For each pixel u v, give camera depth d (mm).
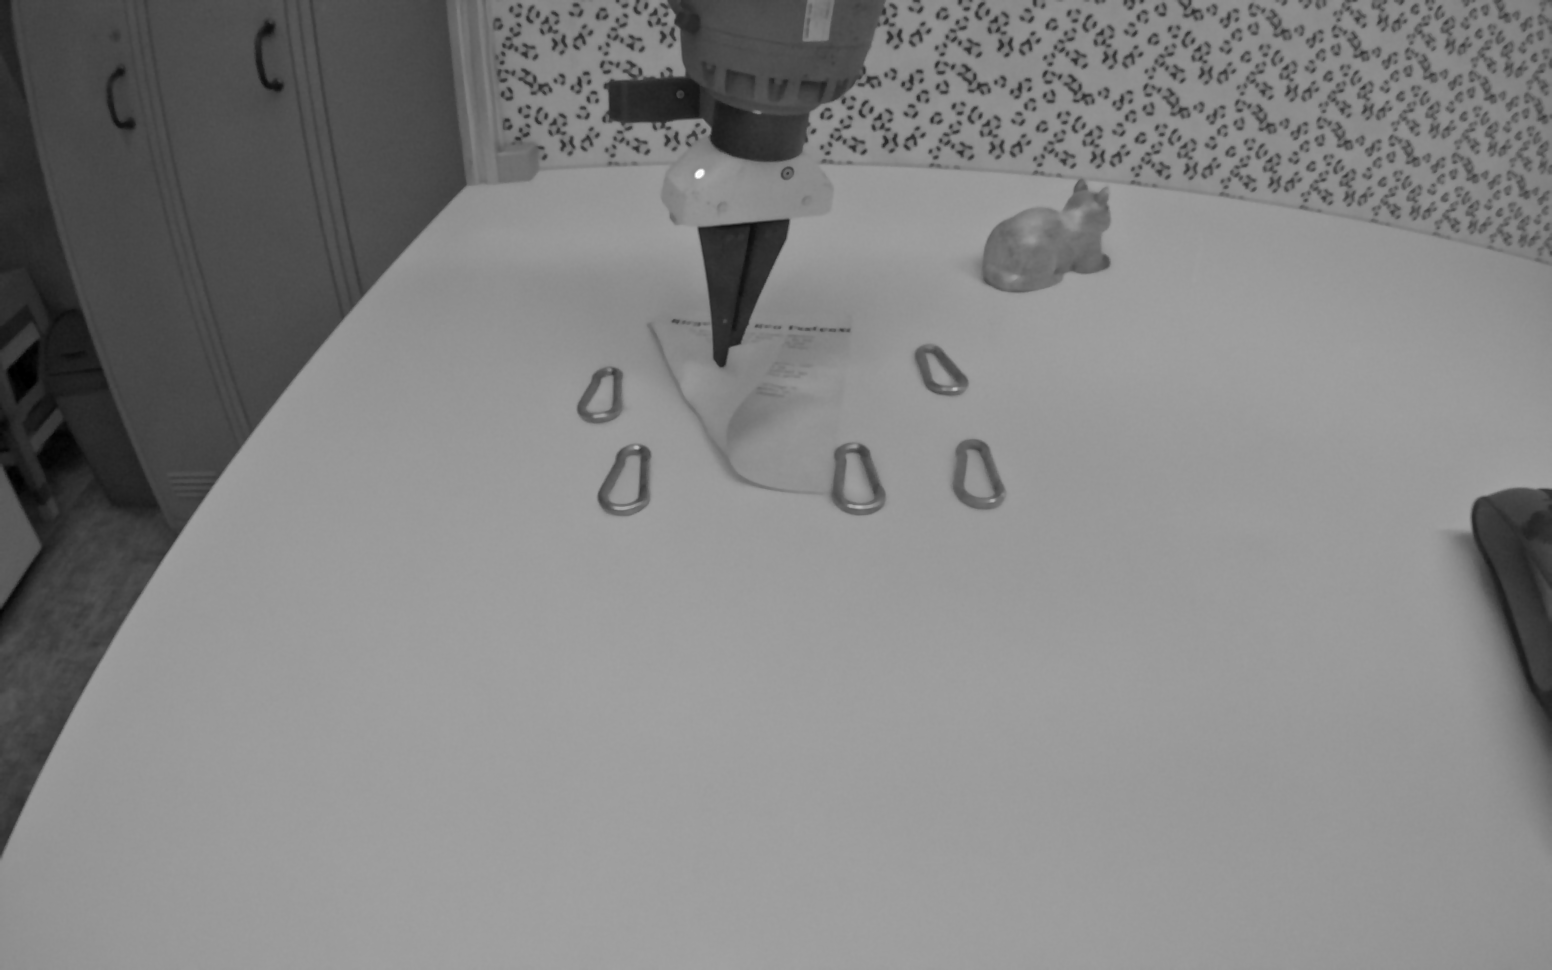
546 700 383
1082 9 831
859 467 518
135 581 1430
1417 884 285
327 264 1171
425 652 402
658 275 725
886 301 687
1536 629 388
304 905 290
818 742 368
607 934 295
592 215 841
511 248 781
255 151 1049
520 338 643
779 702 385
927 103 912
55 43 878
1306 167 917
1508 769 323
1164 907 298
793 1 371
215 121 1011
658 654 406
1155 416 566
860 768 357
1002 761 358
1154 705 378
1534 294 833
